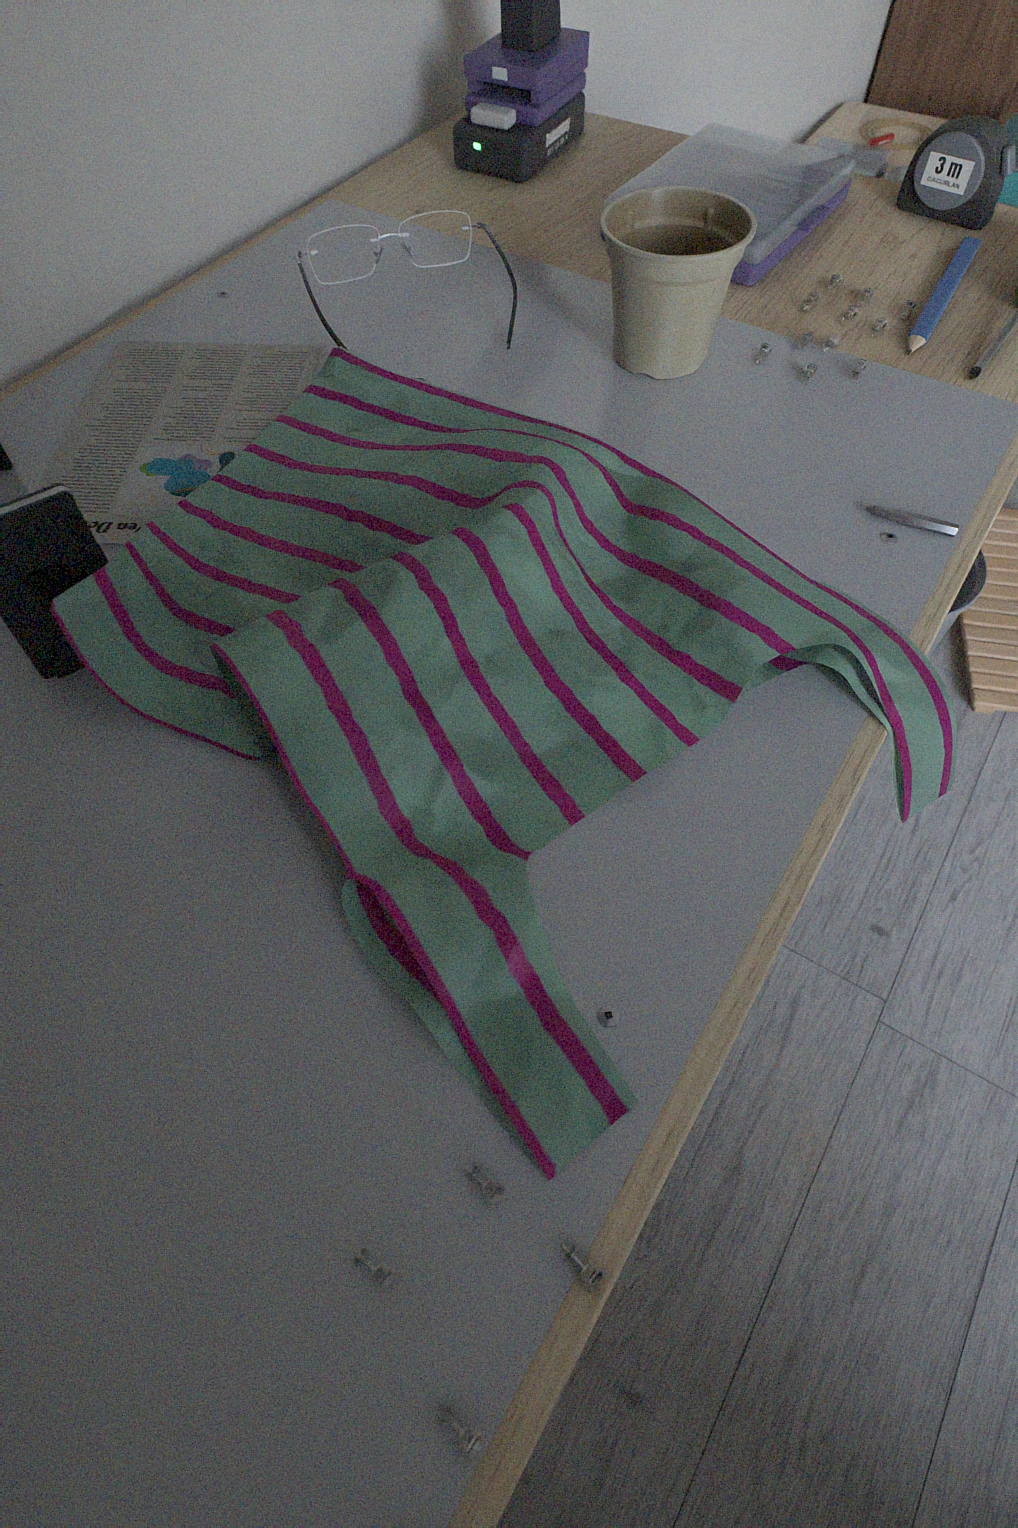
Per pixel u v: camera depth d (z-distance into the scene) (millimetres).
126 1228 299
